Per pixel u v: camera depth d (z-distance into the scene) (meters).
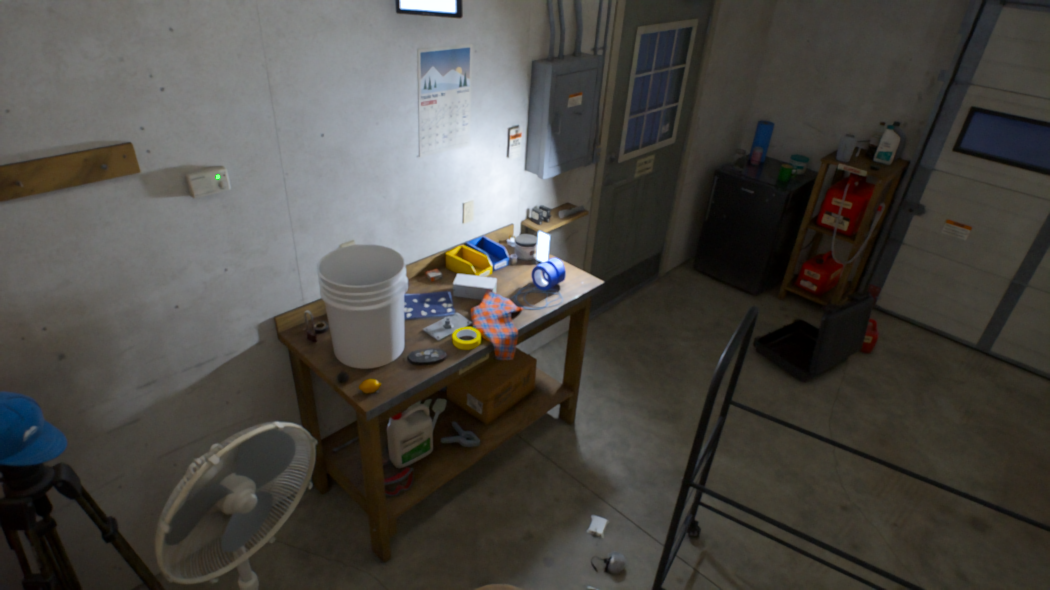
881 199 4.310
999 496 3.111
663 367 3.835
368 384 2.142
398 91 2.400
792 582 2.643
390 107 2.403
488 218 3.079
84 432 2.061
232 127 2.002
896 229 4.257
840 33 4.130
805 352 4.046
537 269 2.778
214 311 2.220
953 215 3.997
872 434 3.437
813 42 4.264
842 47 4.151
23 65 1.567
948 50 3.759
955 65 3.685
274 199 2.211
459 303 2.680
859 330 3.778
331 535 2.707
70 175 1.719
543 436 3.281
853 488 3.101
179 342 2.173
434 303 2.657
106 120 1.745
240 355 2.373
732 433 3.381
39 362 1.875
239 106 1.991
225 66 1.912
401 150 2.525
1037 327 3.890
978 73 3.656
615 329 4.150
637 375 3.754
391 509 2.553
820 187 4.134
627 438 3.304
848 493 3.072
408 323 2.534
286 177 2.209
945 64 3.793
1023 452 3.385
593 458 3.171
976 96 3.699
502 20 2.628
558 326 3.996
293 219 2.298
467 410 3.055
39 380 1.896
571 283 2.874
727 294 4.615
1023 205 3.725
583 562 2.666
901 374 3.912
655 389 3.654
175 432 2.306
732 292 4.643
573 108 2.999
